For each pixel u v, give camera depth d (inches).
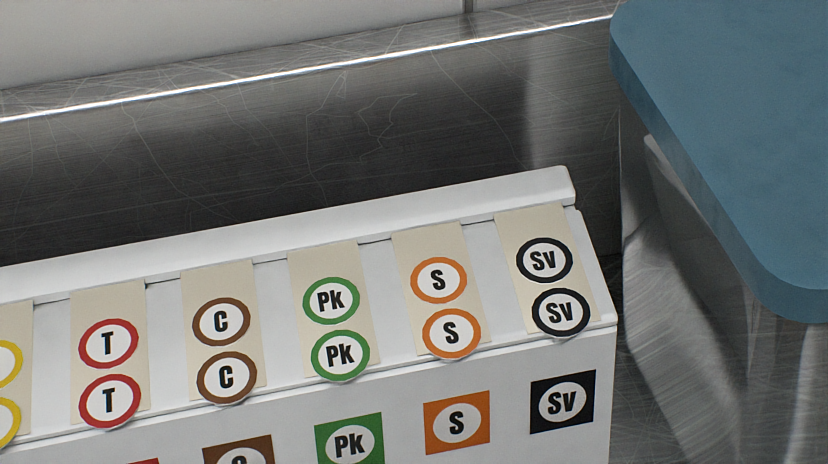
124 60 18.90
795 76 17.02
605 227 21.50
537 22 19.19
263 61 18.89
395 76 19.10
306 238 18.39
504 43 19.13
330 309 17.59
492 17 19.31
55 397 16.92
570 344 17.47
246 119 19.04
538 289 17.69
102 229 19.67
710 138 16.36
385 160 19.91
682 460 19.32
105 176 19.15
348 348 17.15
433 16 19.43
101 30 18.57
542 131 20.15
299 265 18.16
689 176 16.27
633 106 17.46
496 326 17.34
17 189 19.01
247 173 19.58
